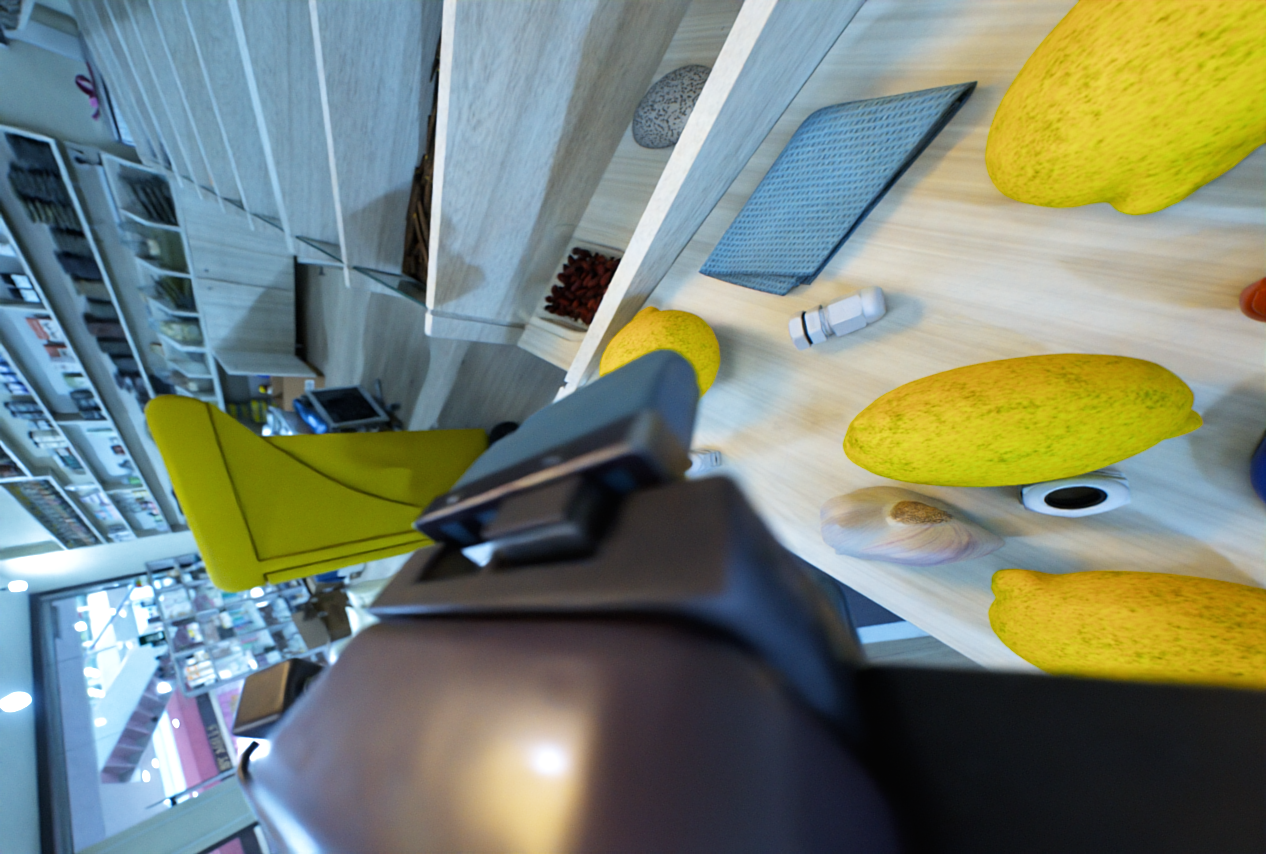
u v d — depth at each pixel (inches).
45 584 170.79
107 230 88.45
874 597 9.87
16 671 139.17
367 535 49.23
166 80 35.85
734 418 10.94
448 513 2.37
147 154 55.73
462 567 2.61
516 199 16.14
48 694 151.62
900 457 6.89
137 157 81.53
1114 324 6.37
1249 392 5.76
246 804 132.95
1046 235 6.56
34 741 132.60
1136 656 5.83
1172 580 5.95
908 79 7.08
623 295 11.14
